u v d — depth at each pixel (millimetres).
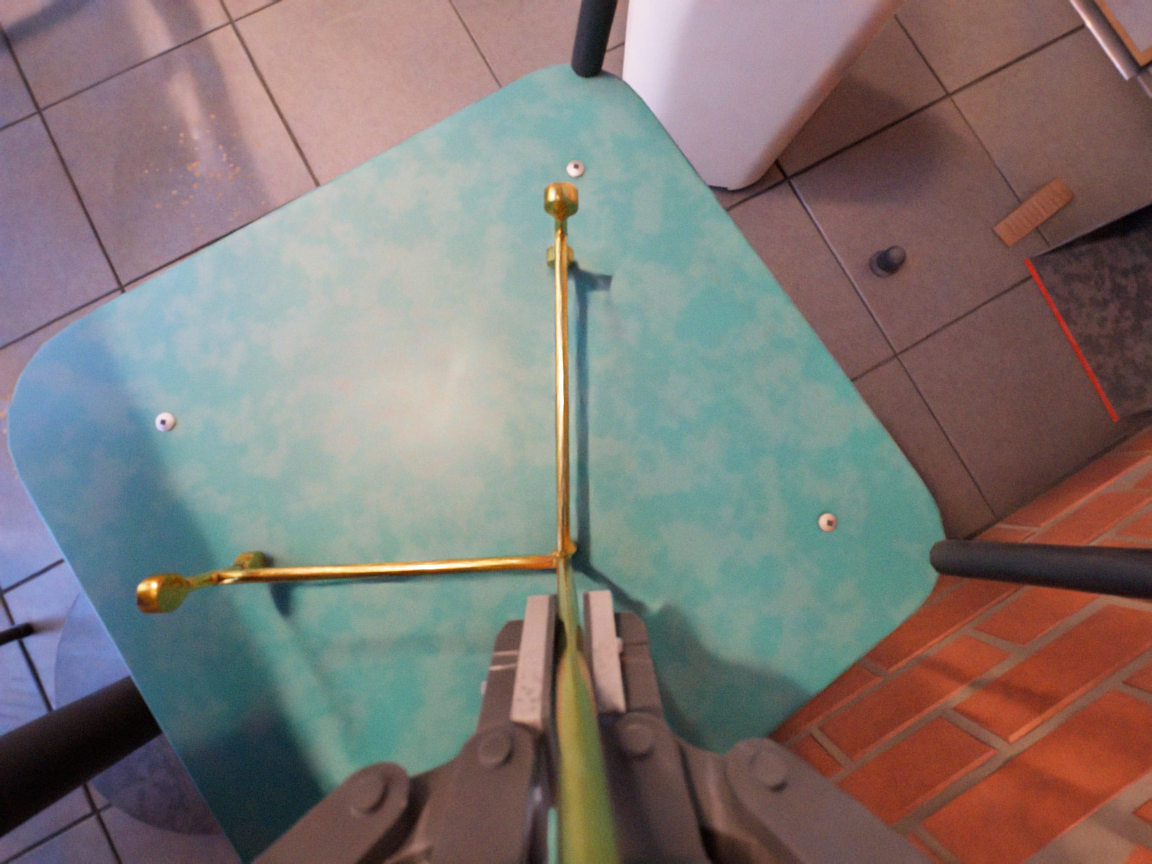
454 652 243
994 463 732
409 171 269
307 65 762
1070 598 512
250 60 761
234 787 233
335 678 240
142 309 256
